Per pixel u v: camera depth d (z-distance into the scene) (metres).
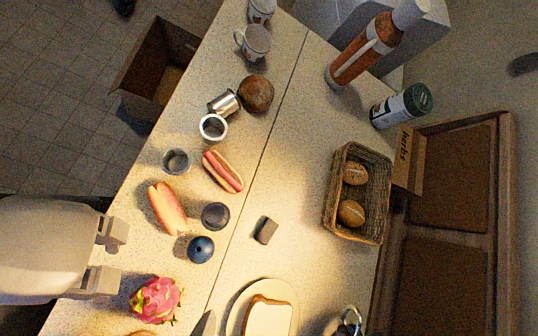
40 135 0.918
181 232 0.415
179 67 1.193
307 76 0.624
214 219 0.462
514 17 1.027
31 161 0.895
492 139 0.851
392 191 0.946
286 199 0.539
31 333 0.408
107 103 1.034
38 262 0.152
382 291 1.022
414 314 0.828
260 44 0.552
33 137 0.908
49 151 0.922
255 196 0.507
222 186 0.479
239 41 0.522
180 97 0.471
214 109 0.447
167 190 0.405
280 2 1.560
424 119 1.278
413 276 0.885
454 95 1.157
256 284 0.464
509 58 0.974
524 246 0.700
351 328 0.469
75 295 0.175
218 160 0.465
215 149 0.485
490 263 0.712
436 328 0.753
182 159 0.453
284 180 0.544
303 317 0.511
